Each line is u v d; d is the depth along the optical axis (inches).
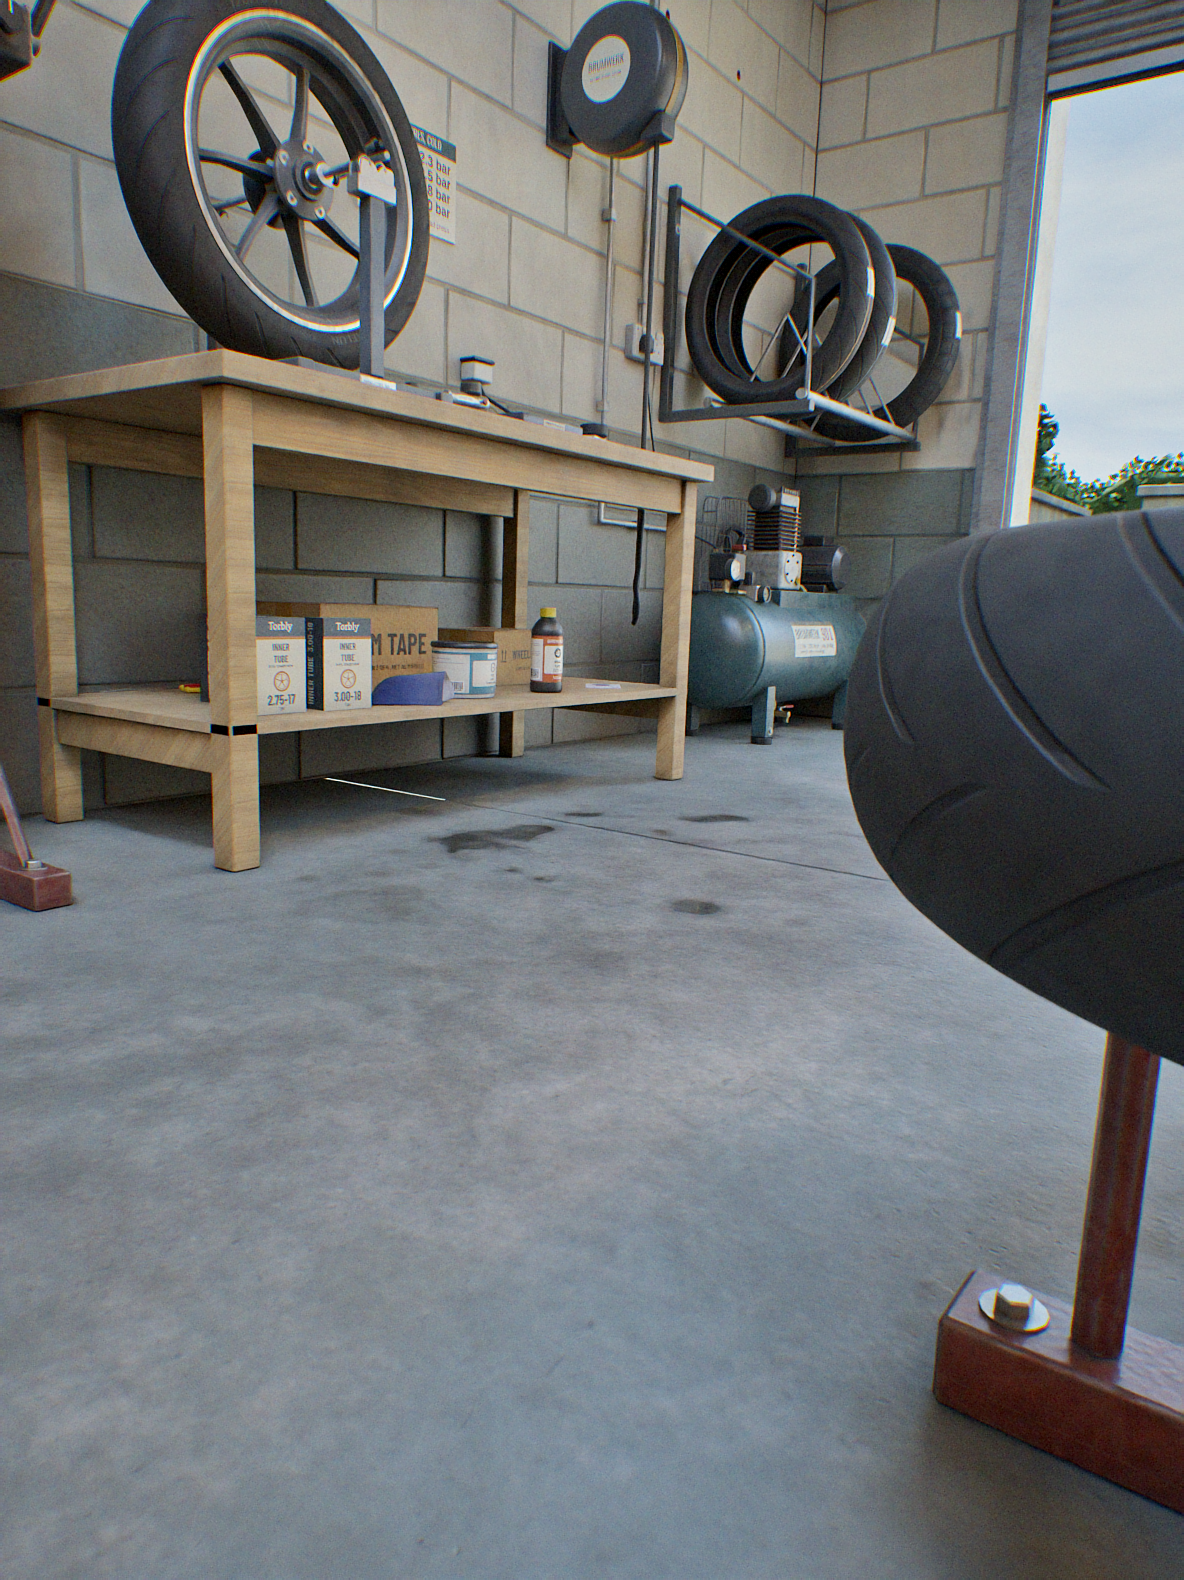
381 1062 37.85
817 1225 28.74
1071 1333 21.63
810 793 96.13
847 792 97.32
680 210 126.32
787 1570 18.40
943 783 12.55
